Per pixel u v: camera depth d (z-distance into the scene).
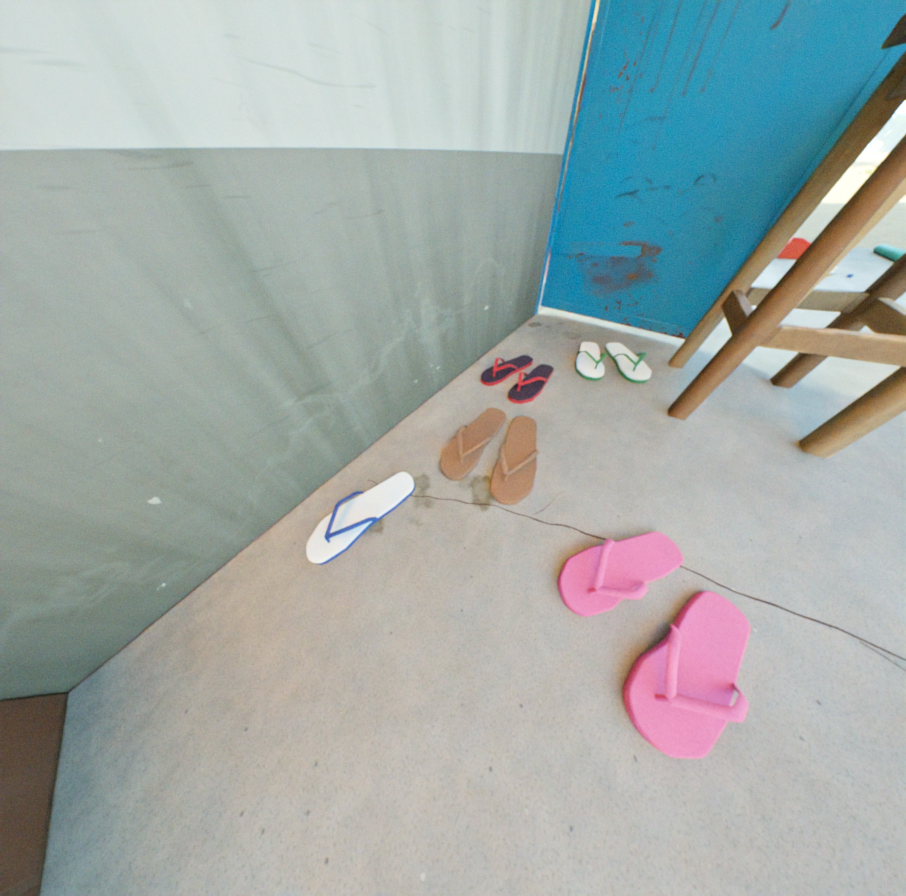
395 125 0.326
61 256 0.184
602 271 0.775
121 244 0.203
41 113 0.157
